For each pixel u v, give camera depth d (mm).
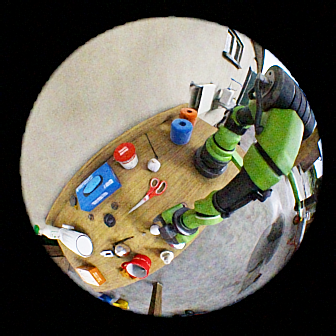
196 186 429
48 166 167
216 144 328
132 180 425
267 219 1020
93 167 406
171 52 240
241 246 857
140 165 464
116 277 167
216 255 839
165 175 447
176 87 495
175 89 505
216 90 860
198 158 445
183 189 420
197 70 452
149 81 348
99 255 220
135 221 340
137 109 441
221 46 245
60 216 249
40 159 111
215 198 121
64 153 239
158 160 482
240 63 594
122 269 200
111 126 393
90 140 339
